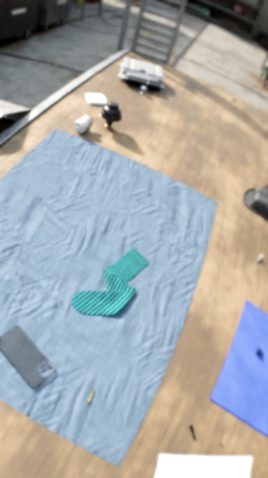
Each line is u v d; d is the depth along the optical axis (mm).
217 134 1346
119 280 857
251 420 630
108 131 1266
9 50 3060
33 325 787
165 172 1133
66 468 599
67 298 830
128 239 943
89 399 682
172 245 937
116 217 990
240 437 612
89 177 1090
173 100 1508
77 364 734
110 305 817
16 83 2529
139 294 841
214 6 5795
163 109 1430
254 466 560
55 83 2551
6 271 870
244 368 713
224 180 1139
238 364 720
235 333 775
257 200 1020
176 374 717
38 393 694
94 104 1396
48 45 3201
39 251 909
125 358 742
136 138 1250
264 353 733
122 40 1843
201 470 576
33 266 881
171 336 773
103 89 1505
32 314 803
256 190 1059
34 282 854
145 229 968
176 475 576
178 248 931
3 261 888
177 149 1229
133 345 761
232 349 745
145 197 1047
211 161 1204
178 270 886
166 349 754
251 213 1043
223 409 659
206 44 4236
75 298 828
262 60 4570
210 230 979
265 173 1205
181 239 952
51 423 656
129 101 1445
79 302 822
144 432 641
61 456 614
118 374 720
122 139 1238
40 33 3515
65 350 753
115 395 691
